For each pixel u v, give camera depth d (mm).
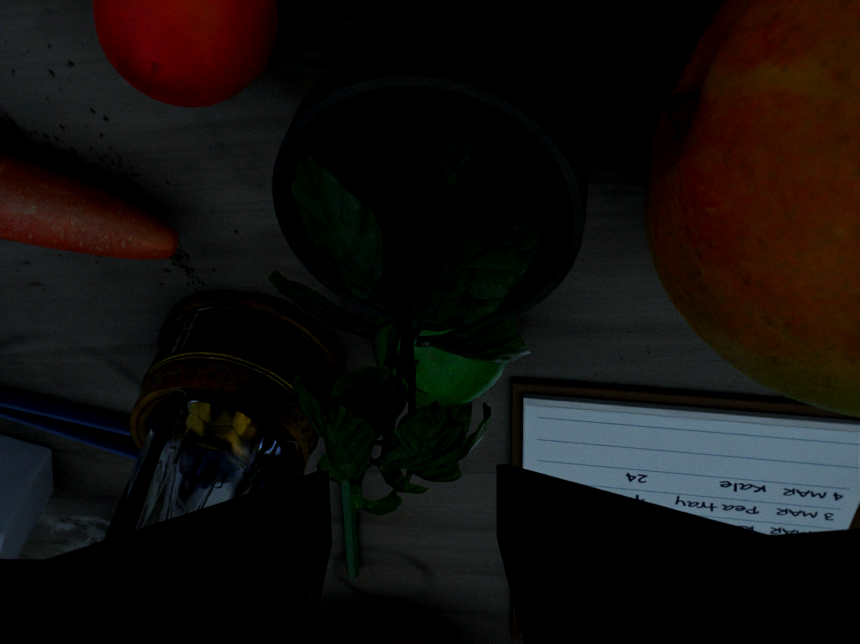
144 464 363
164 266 416
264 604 90
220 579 77
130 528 348
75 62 349
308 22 322
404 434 203
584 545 83
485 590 564
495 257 222
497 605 574
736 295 237
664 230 256
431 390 362
